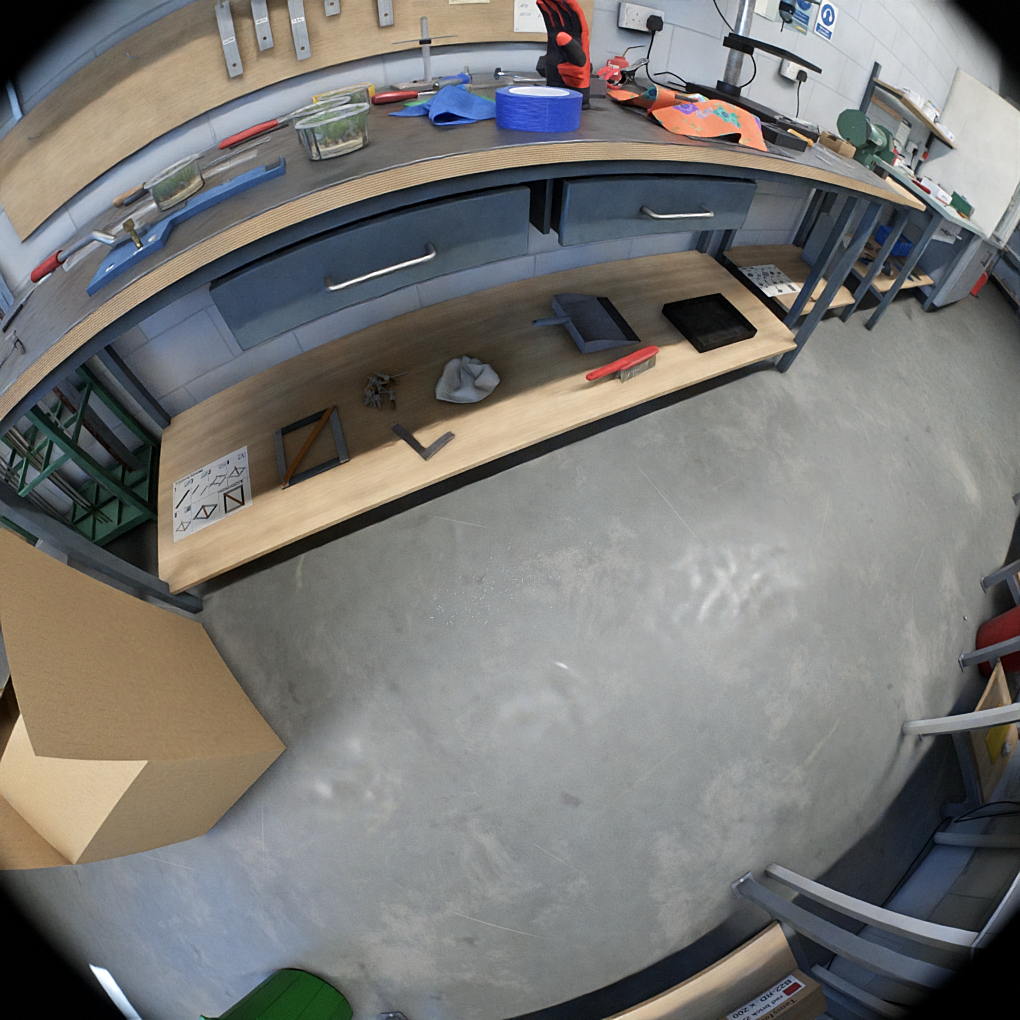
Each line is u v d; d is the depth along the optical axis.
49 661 0.305
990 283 3.243
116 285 0.279
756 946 0.432
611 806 0.797
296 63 0.508
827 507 1.173
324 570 1.058
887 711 0.840
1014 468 1.321
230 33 0.346
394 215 0.429
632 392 1.153
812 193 1.494
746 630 0.996
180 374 1.051
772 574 1.069
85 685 0.359
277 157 0.359
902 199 0.653
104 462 1.077
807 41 0.673
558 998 0.507
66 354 0.271
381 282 0.499
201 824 0.621
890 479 1.235
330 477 1.009
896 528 1.136
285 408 1.114
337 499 0.981
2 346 0.279
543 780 0.831
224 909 0.547
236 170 0.413
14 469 0.646
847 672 0.917
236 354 1.129
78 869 0.409
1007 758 0.488
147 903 0.463
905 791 0.693
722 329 1.308
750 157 0.472
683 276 1.458
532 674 0.953
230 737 0.654
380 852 0.722
